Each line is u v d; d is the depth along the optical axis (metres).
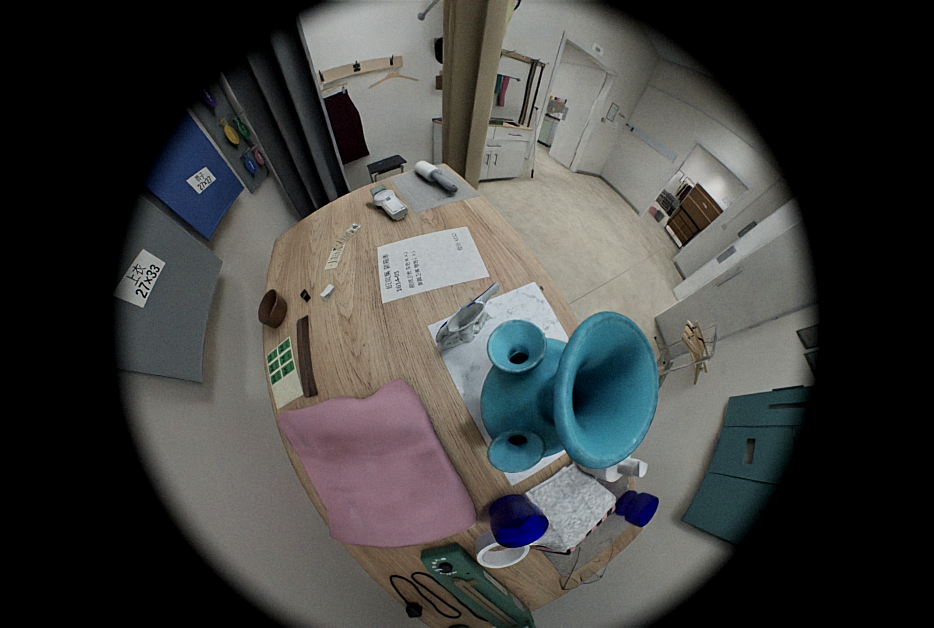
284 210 0.496
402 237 0.427
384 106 0.758
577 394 0.177
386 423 0.239
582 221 1.764
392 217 0.426
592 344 0.111
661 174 1.258
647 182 1.622
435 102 0.894
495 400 0.190
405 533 0.168
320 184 0.596
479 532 0.222
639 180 1.753
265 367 0.293
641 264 1.685
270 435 0.214
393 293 0.377
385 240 0.423
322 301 0.362
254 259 0.309
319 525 0.161
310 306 0.356
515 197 1.768
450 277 0.396
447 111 0.620
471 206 0.479
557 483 0.249
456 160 0.968
